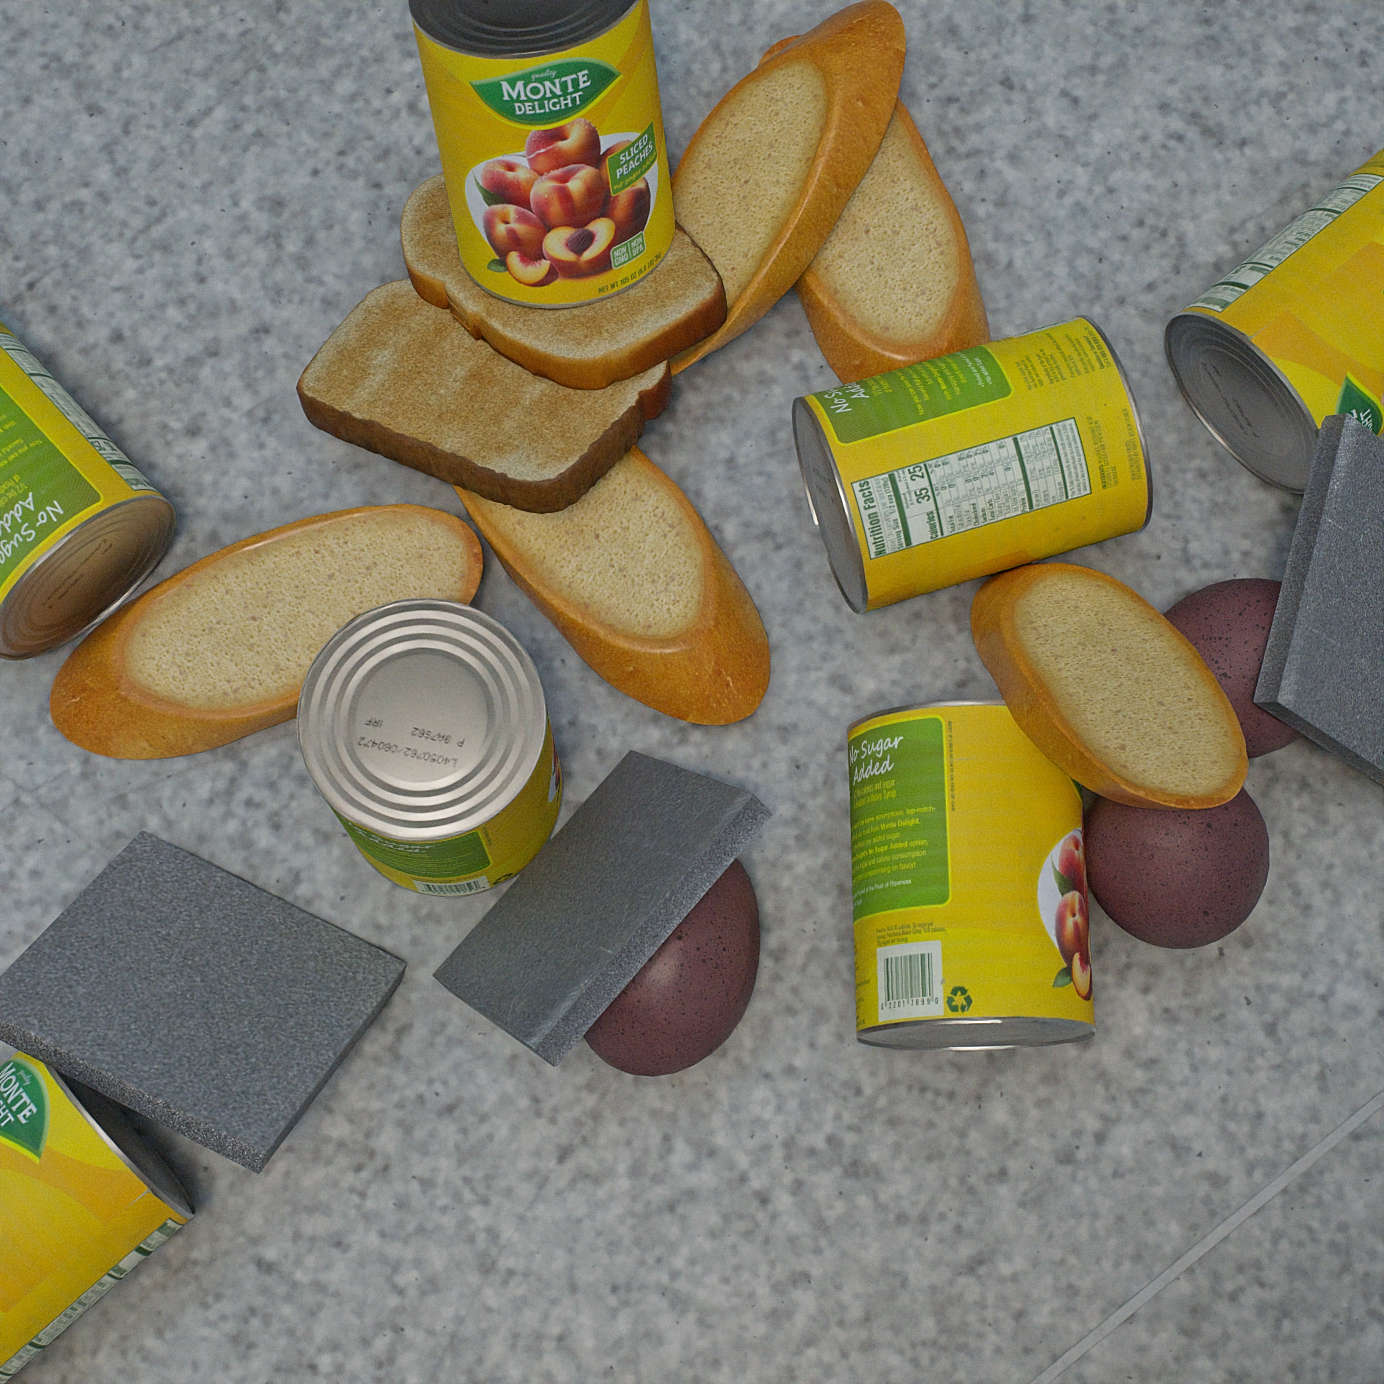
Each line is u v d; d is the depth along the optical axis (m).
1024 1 0.940
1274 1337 0.818
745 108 0.883
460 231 0.853
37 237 0.917
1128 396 0.821
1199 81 0.932
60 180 0.923
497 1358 0.817
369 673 0.771
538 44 0.781
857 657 0.876
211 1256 0.825
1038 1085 0.839
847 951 0.850
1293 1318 0.819
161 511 0.848
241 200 0.921
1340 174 0.922
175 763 0.867
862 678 0.874
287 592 0.861
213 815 0.863
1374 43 0.935
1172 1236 0.826
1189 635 0.824
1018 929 0.777
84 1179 0.761
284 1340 0.819
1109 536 0.850
